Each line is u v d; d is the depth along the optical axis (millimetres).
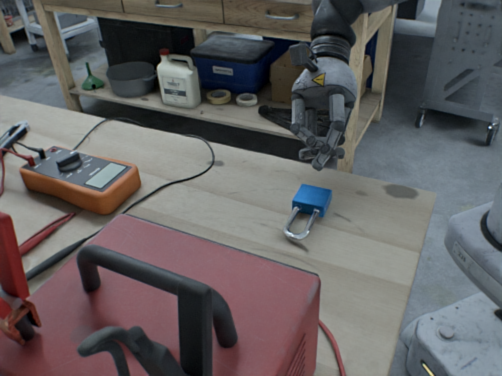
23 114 892
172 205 646
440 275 1682
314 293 344
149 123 2703
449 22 2199
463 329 1209
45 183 662
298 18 1838
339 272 533
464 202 2003
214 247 384
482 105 2435
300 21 1841
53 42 2533
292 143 2454
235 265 367
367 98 2445
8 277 292
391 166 2244
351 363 441
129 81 2500
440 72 2347
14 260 286
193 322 229
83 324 328
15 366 303
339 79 620
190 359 242
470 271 868
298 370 348
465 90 2583
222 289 348
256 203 641
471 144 2367
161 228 406
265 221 610
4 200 673
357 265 541
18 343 312
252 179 687
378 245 565
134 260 312
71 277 364
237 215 622
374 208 621
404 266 536
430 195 638
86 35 4038
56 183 647
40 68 3470
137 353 198
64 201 665
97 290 352
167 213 633
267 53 2490
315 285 348
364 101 2419
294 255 558
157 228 406
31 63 3561
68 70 2671
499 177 2134
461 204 1994
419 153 2323
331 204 632
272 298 339
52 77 3321
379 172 2209
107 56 2855
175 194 666
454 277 1671
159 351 195
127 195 656
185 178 691
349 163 2121
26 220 634
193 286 223
